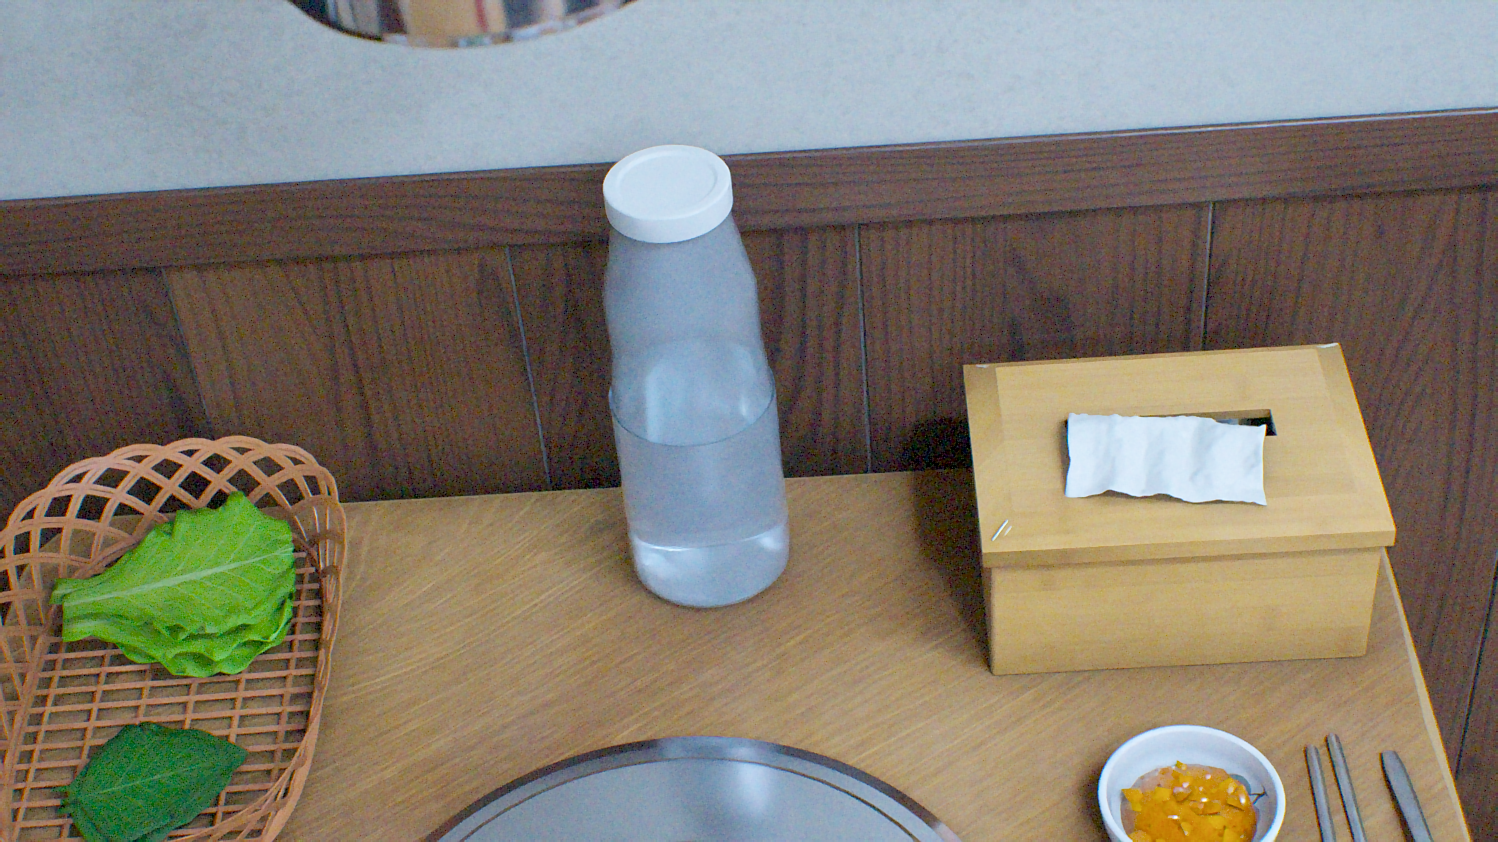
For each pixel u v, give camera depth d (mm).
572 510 1366
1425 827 1134
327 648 1222
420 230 1274
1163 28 1193
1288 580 1194
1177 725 1174
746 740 1215
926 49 1201
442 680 1271
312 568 1337
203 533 1330
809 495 1360
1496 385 1359
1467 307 1320
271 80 1213
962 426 1379
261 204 1261
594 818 1173
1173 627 1217
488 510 1371
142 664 1289
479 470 1402
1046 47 1201
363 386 1357
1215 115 1229
